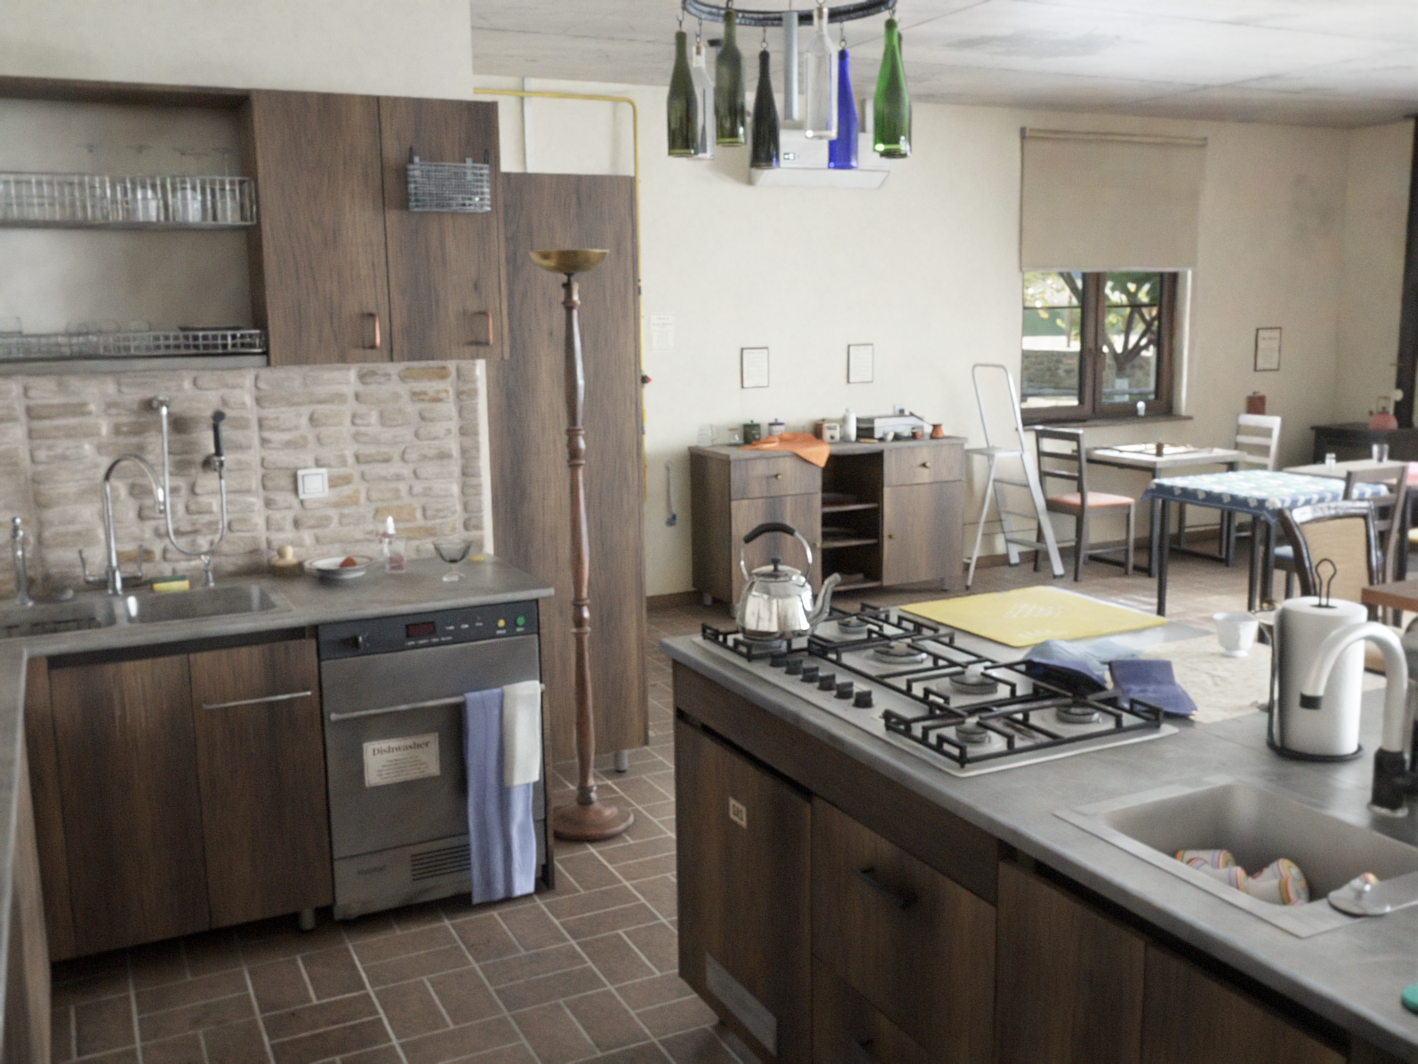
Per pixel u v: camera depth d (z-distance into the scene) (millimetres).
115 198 3354
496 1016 3150
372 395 3981
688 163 7054
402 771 3568
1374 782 1931
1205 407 8973
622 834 4222
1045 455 8009
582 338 4430
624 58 6126
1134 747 2227
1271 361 9166
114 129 3564
